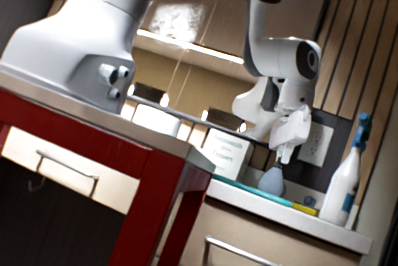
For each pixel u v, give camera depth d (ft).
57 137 1.293
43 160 3.361
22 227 4.716
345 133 4.057
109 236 4.446
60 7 5.095
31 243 4.654
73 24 1.689
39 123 1.305
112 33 1.808
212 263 2.908
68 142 1.287
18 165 4.865
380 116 3.983
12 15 4.587
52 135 1.296
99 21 1.787
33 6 4.855
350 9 4.228
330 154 4.059
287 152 3.445
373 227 3.902
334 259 2.720
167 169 1.242
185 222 2.353
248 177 4.159
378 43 4.102
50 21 1.681
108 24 1.806
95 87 1.733
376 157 4.008
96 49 1.665
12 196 4.817
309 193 3.994
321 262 2.737
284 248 2.812
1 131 2.534
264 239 2.854
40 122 1.305
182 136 4.422
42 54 1.540
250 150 4.006
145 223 1.229
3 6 4.406
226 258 2.892
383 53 4.073
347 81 4.136
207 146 3.901
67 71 1.547
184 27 4.560
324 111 4.142
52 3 5.154
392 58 4.044
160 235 1.274
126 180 3.161
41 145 3.389
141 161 1.258
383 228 3.876
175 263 2.330
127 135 1.266
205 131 4.374
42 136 1.299
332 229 2.709
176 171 1.239
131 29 1.918
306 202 3.561
